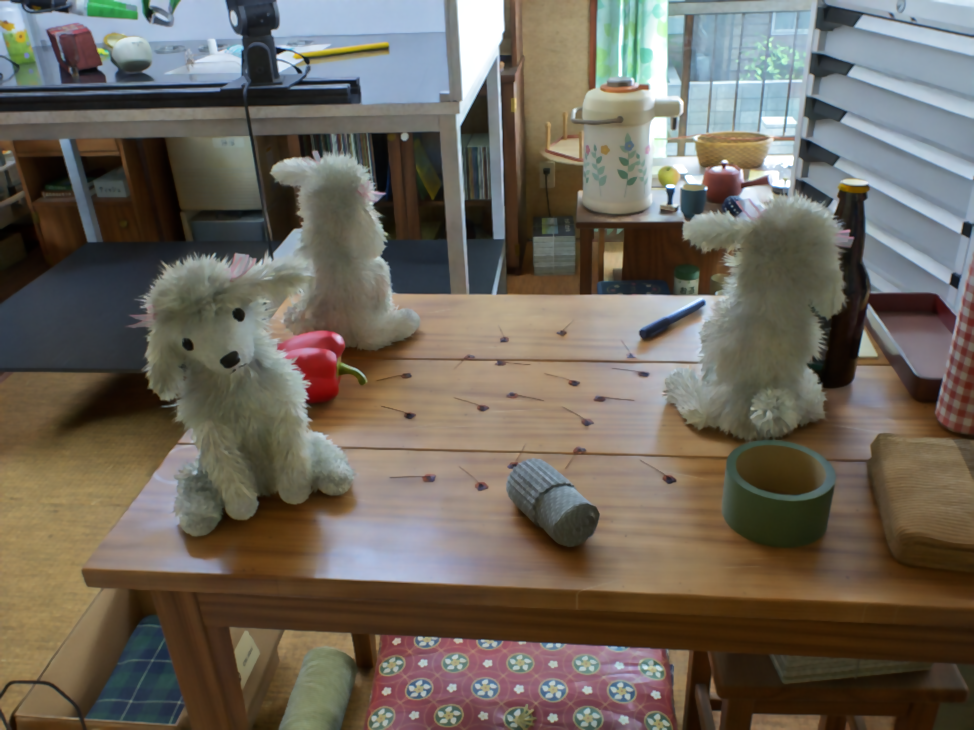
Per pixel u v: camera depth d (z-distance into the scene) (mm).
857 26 1839
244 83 1731
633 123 2144
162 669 1389
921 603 685
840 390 976
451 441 918
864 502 799
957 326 856
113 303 2476
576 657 1333
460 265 1865
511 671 1313
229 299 752
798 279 819
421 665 1338
